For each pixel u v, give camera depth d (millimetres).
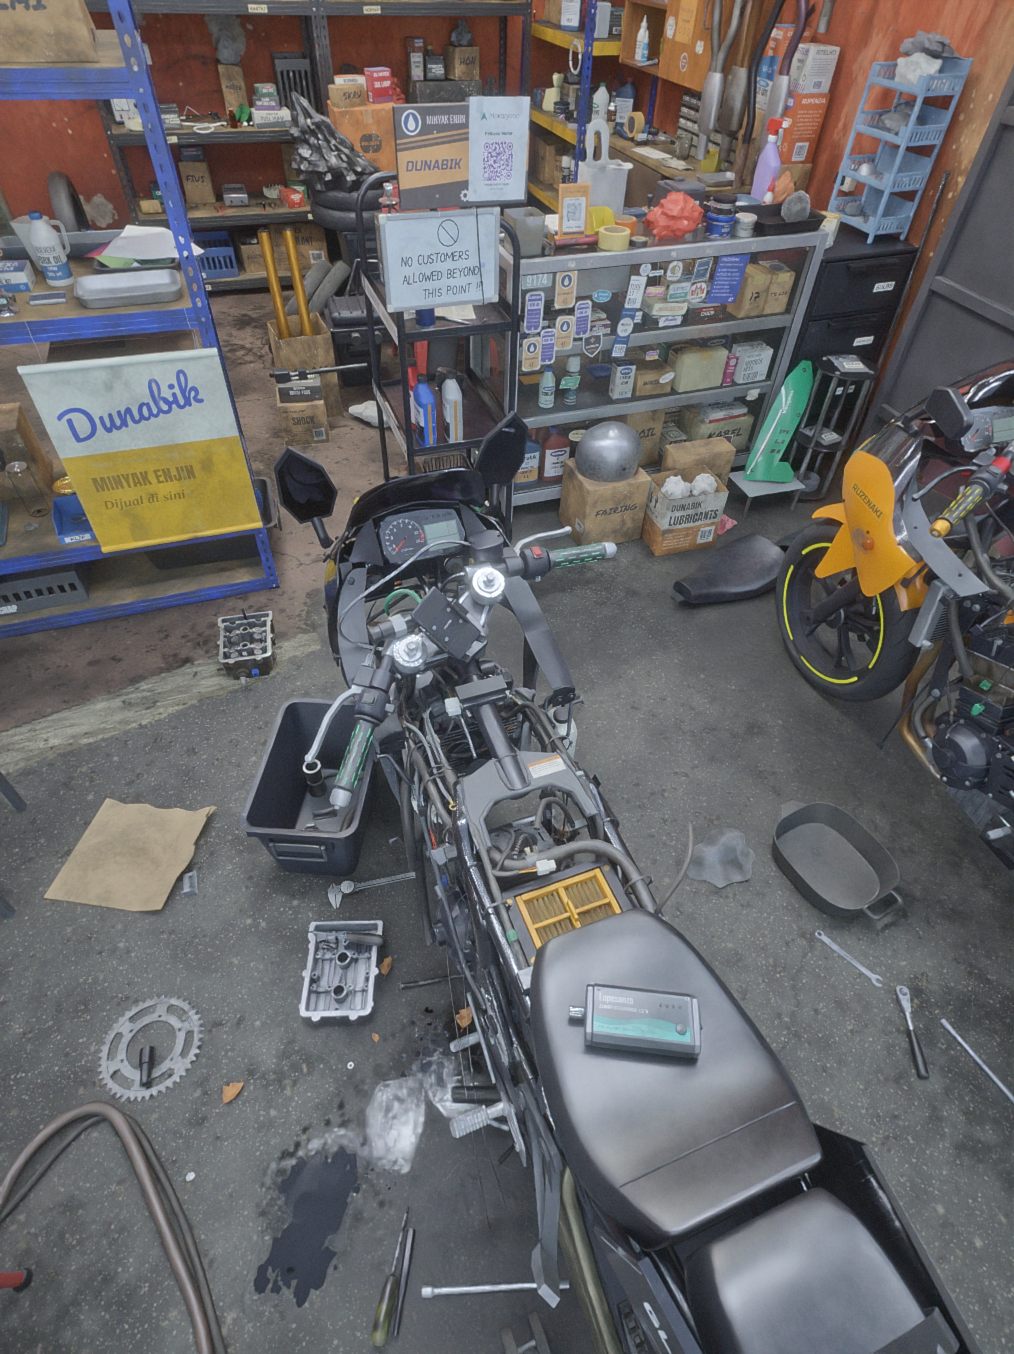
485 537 1361
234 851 1995
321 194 3818
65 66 1643
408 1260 1399
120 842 2001
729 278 2660
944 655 1805
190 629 2594
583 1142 838
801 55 3066
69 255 2255
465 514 1493
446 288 2211
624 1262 748
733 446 3273
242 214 4463
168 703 2357
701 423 3145
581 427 3196
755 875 1988
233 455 2334
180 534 2460
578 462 2815
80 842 1998
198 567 2740
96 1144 1526
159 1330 1337
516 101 1941
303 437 3461
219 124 4241
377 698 1234
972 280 2586
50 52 1654
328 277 3775
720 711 2395
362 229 2510
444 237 2113
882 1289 677
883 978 1806
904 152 2830
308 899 1904
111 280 2089
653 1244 749
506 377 2641
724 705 2413
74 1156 1512
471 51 4477
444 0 4121
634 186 3952
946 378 2755
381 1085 1611
